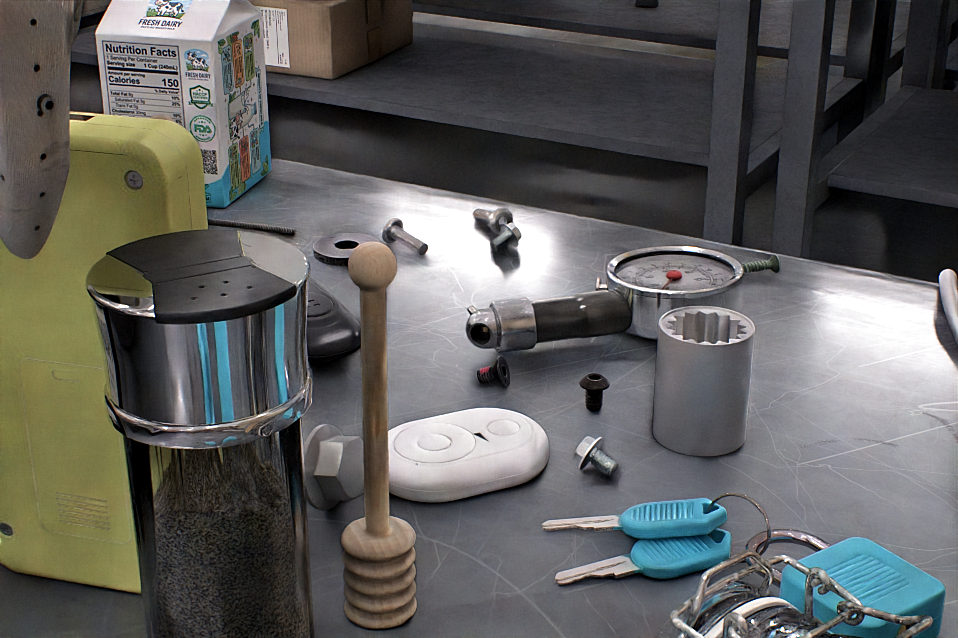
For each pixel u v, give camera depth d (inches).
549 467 18.96
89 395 15.36
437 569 16.84
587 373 21.46
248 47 28.03
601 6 120.42
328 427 17.91
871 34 98.23
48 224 13.02
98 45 27.07
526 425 19.02
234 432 13.01
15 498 16.21
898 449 19.41
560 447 19.45
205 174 27.59
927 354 22.06
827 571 15.77
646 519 17.06
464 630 15.78
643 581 16.62
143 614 16.04
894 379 21.29
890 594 15.37
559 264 25.32
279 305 12.84
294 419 13.44
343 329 21.34
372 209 27.84
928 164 82.85
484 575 16.73
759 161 83.31
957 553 17.15
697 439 19.11
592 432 19.82
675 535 16.88
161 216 14.26
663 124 89.91
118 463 15.62
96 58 105.49
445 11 120.48
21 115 12.16
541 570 16.82
